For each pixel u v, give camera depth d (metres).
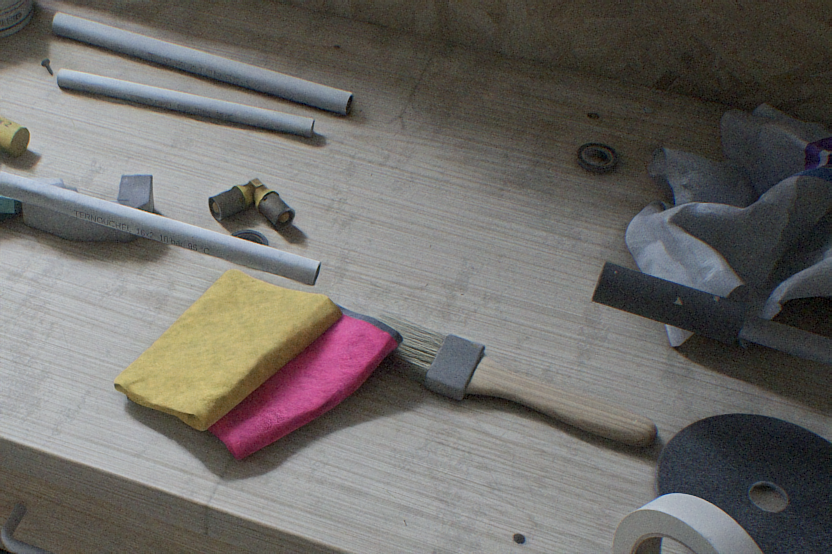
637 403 0.949
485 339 0.991
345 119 1.166
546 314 1.008
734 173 1.037
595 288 0.931
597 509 0.888
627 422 0.918
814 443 0.917
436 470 0.910
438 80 1.203
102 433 0.933
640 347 0.985
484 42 1.232
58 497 0.988
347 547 0.869
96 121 1.165
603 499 0.894
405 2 1.234
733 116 1.058
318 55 1.229
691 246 0.969
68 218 1.044
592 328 0.998
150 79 1.205
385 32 1.253
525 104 1.179
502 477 0.906
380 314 1.009
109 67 1.218
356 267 1.043
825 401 0.950
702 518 0.747
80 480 0.931
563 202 1.093
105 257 1.051
